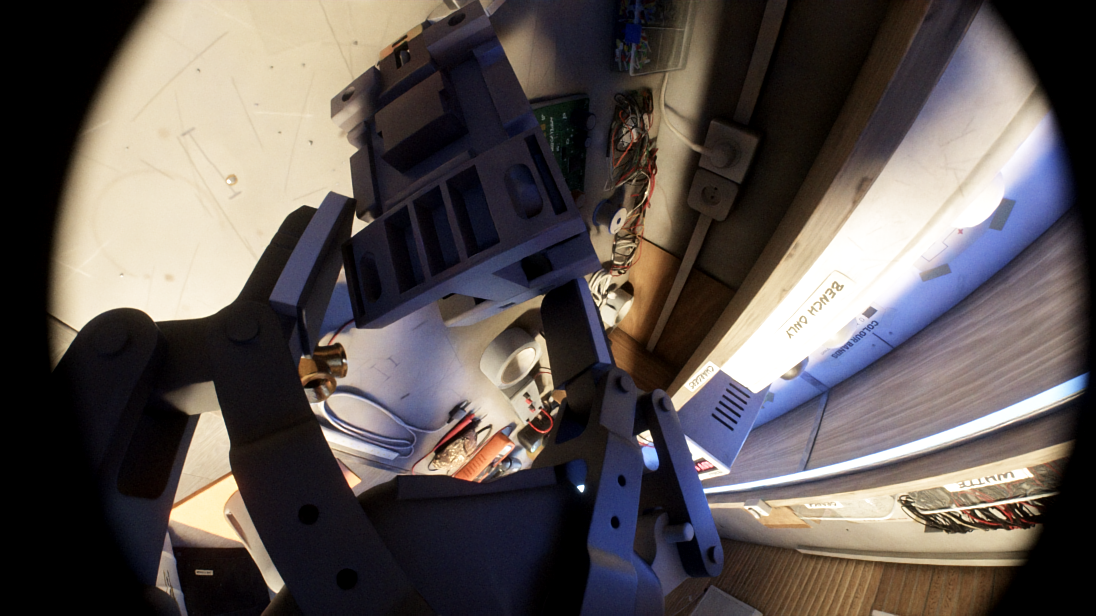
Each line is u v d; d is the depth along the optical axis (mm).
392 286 56
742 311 205
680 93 435
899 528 572
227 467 790
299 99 132
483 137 64
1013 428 131
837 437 423
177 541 638
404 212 59
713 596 1397
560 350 98
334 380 206
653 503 77
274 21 95
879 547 681
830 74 267
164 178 92
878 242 113
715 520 1798
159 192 92
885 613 499
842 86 266
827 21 228
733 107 391
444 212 62
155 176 87
